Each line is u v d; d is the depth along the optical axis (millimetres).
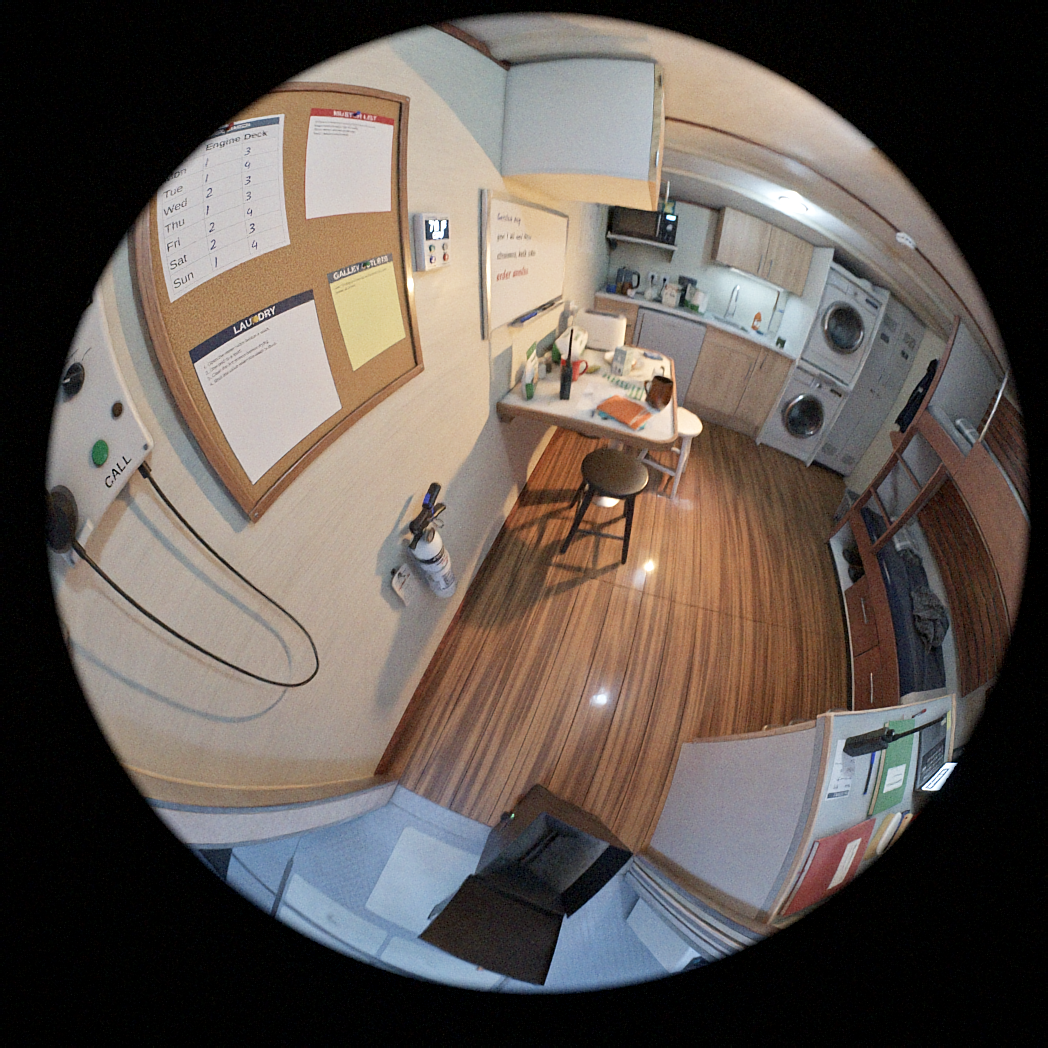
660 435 947
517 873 411
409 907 294
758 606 1289
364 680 638
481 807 716
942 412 487
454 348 670
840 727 302
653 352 1509
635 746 894
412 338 499
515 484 1529
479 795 751
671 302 1859
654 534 1598
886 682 586
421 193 330
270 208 128
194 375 156
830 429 1822
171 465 160
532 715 990
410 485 685
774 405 2019
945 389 452
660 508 1726
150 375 101
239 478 258
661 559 1491
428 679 1048
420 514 677
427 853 533
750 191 760
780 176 429
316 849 389
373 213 270
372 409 491
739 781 463
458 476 915
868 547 1082
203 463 207
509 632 1223
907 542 871
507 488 1422
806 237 1006
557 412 999
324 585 472
